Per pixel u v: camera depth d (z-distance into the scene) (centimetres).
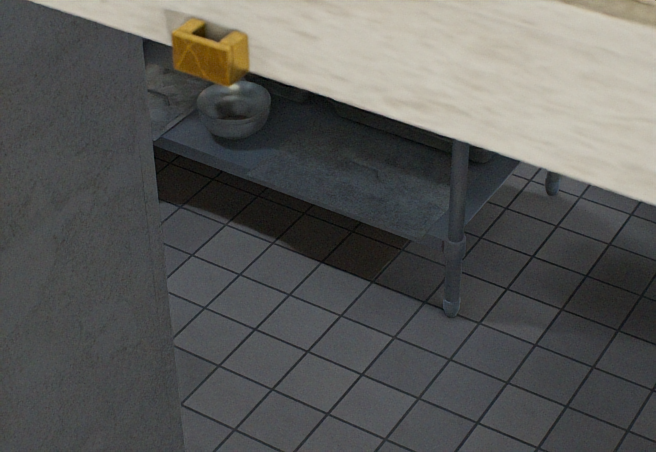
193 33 63.0
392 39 58.3
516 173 409.5
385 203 355.5
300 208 396.8
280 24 61.3
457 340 351.7
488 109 57.5
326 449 322.2
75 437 229.7
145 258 231.0
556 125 56.1
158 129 383.7
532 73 55.3
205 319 359.0
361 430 327.0
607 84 53.7
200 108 379.6
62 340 217.5
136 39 209.4
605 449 321.0
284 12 60.8
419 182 362.6
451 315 357.9
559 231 387.1
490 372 342.3
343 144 376.9
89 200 211.9
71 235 210.7
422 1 56.4
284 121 387.4
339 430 327.1
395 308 361.8
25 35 186.5
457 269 348.4
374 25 58.5
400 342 351.4
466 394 336.2
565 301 363.3
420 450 321.6
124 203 220.4
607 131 54.8
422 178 364.0
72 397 225.1
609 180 56.1
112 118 210.2
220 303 364.0
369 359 346.5
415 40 57.7
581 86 54.4
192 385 339.6
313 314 360.2
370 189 360.3
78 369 224.1
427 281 370.4
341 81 61.2
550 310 360.5
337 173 366.2
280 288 368.7
